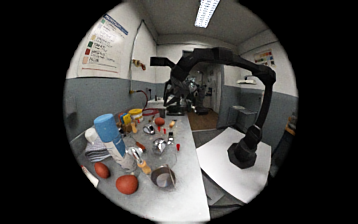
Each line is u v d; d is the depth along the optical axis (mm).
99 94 251
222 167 192
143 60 832
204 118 2627
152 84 1316
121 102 509
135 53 595
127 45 407
